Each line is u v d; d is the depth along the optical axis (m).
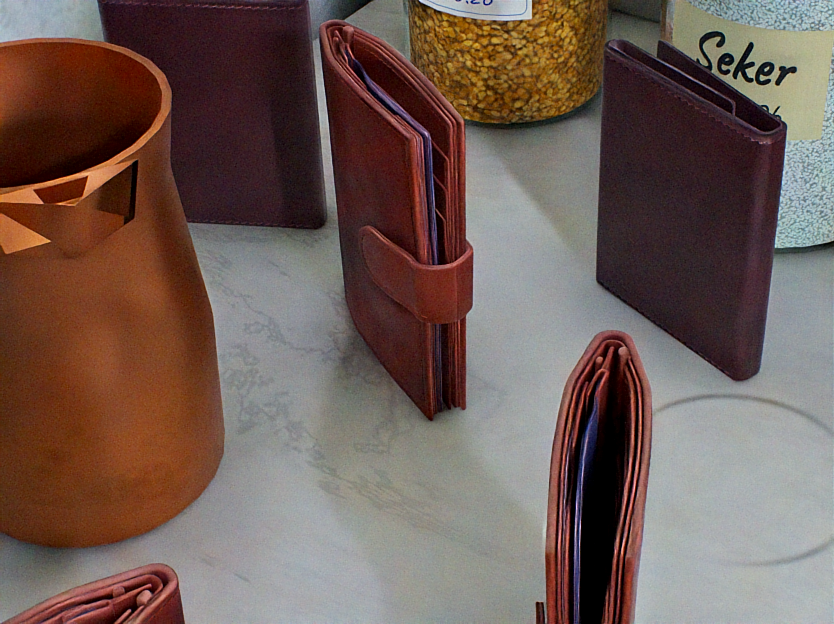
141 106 0.562
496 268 0.708
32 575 0.579
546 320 0.679
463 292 0.595
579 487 0.425
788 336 0.665
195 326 0.568
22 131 0.581
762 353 0.658
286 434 0.631
